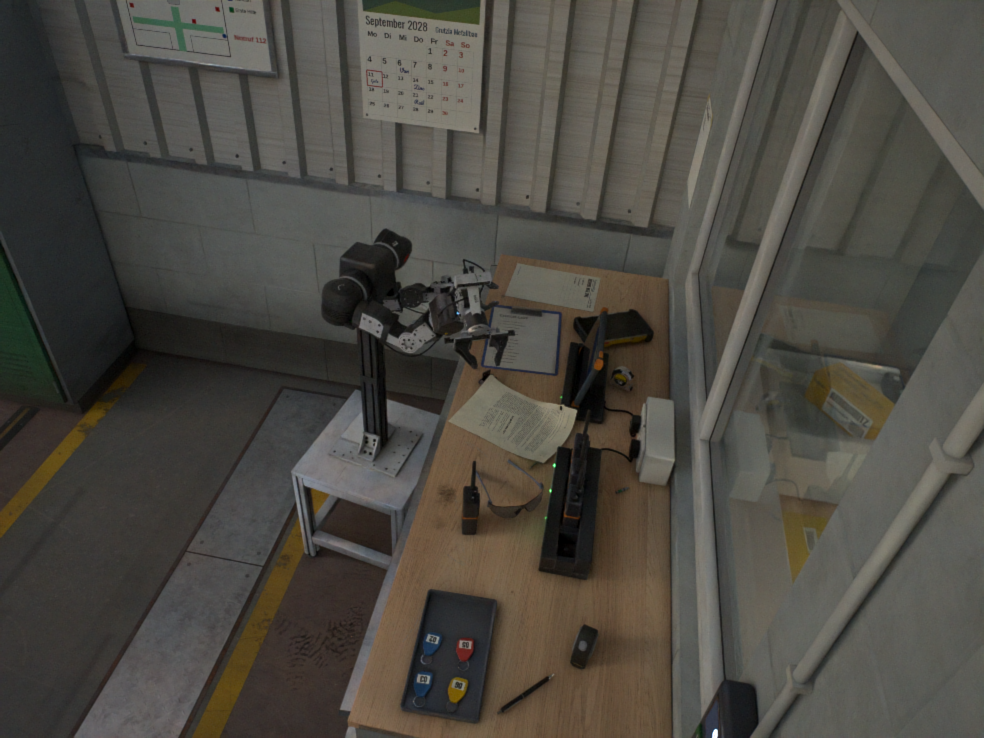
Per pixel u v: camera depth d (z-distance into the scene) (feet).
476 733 4.488
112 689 7.656
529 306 7.933
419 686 4.651
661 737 4.536
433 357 10.799
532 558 5.478
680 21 7.404
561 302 8.022
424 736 4.456
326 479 7.964
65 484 9.644
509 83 8.202
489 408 6.671
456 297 6.024
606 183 8.739
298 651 8.097
